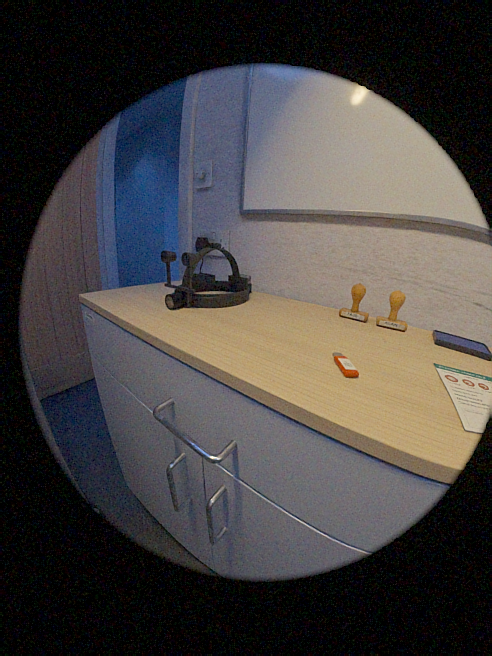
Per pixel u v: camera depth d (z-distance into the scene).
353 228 0.501
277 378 0.234
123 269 3.597
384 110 0.384
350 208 0.484
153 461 0.453
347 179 0.471
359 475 0.179
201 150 0.689
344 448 0.182
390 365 0.282
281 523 0.256
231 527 0.334
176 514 0.476
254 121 0.554
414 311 0.468
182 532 0.502
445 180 0.364
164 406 0.312
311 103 0.463
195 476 0.352
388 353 0.318
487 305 0.379
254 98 0.534
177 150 2.578
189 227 0.778
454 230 0.389
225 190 0.674
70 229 1.113
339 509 0.199
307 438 0.201
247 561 0.346
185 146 0.703
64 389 1.255
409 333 0.415
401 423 0.179
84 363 1.352
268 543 0.286
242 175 0.610
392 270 0.476
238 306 0.494
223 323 0.381
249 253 0.678
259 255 0.660
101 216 1.278
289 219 0.583
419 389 0.230
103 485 0.769
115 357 0.427
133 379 0.397
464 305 0.408
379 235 0.474
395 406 0.201
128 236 3.289
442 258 0.414
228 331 0.348
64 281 1.155
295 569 0.271
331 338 0.357
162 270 2.952
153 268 3.065
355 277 0.525
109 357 0.449
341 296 0.554
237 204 0.661
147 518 0.692
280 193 0.567
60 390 1.231
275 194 0.575
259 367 0.252
